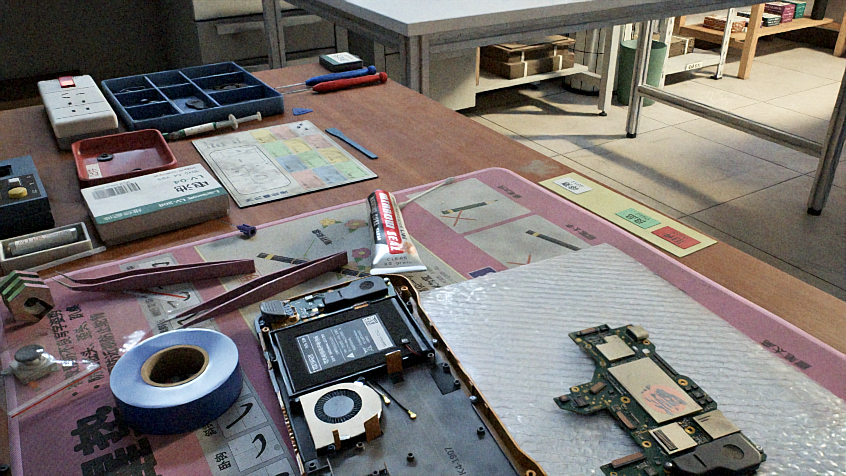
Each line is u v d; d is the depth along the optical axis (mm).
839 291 1793
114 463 316
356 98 803
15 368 369
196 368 368
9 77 2281
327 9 1508
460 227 516
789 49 4026
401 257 449
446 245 492
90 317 418
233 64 869
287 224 522
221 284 449
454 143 673
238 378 353
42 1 2242
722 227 2107
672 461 300
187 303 430
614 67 2922
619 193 570
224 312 418
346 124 724
